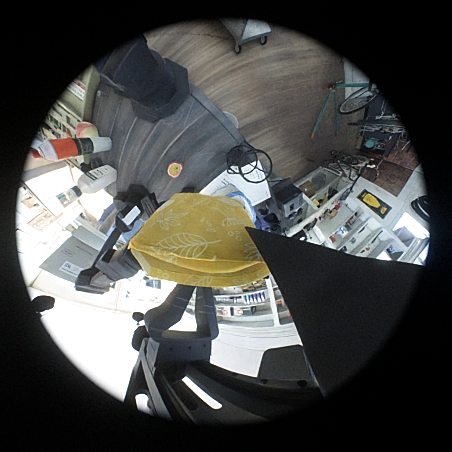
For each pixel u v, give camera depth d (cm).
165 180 26.8
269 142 69.8
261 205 43.3
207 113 11.0
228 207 10.0
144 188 25.8
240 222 8.0
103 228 18.6
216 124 14.6
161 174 24.4
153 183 26.0
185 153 21.1
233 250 5.1
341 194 42.4
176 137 15.6
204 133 16.7
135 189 23.7
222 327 77.5
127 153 11.6
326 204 59.7
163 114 7.3
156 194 30.2
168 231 5.3
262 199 40.3
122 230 18.3
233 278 5.2
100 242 13.1
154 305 164.3
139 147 12.7
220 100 27.3
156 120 8.0
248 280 5.1
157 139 13.7
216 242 5.4
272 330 39.9
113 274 5.2
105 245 10.2
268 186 34.7
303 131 40.2
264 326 53.3
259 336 38.9
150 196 13.2
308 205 92.3
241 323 81.0
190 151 21.0
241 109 36.7
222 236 6.1
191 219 6.9
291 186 43.3
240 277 5.3
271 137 63.2
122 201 21.1
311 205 81.5
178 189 31.3
